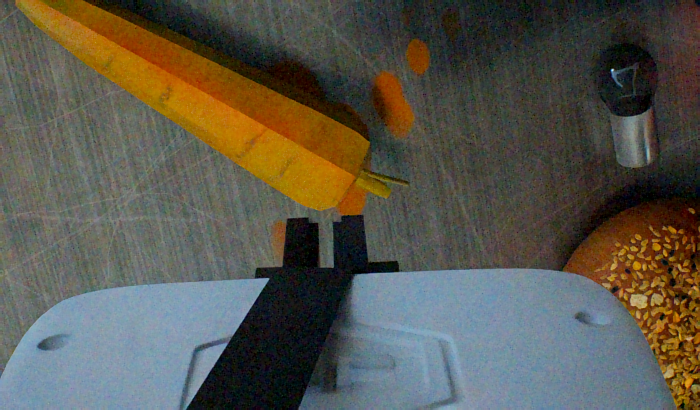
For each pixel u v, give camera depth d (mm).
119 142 386
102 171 387
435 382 161
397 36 402
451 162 421
